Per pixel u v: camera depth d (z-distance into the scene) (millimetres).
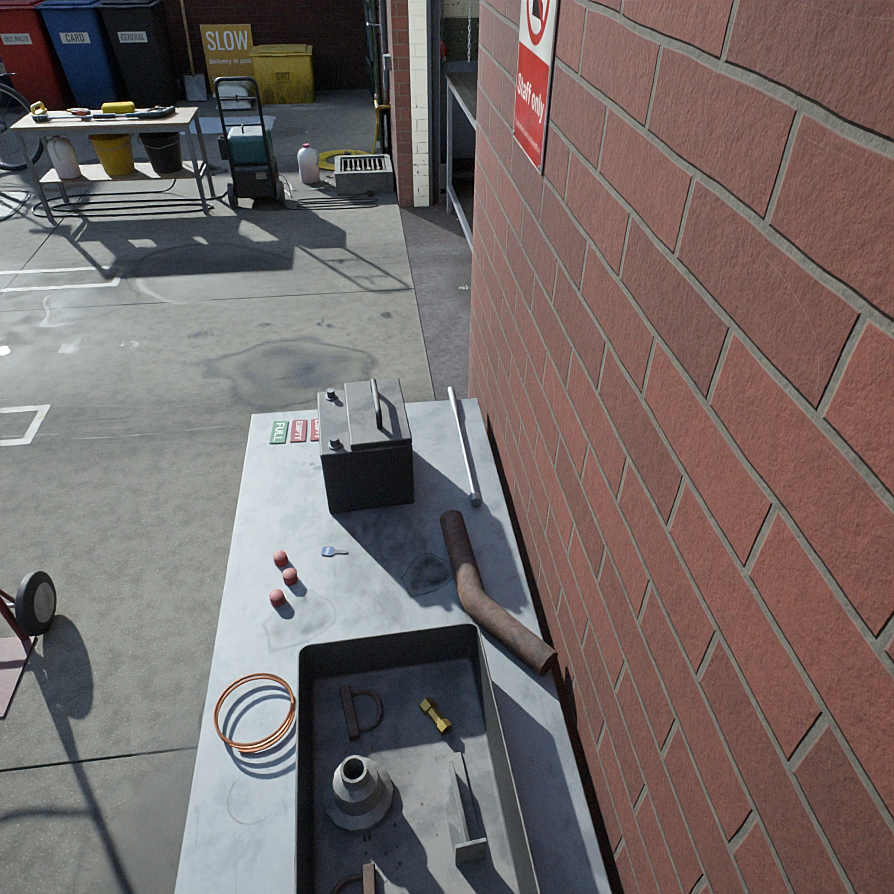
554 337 978
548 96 904
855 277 364
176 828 1667
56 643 2074
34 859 1614
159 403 3036
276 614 1153
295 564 1238
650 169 610
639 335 665
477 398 1782
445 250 4323
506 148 1198
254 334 3505
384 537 1291
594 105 740
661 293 608
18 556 2342
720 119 487
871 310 354
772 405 450
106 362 3294
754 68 441
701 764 601
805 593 430
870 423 361
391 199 5023
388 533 1299
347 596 1183
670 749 669
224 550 2366
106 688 1958
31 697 1936
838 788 412
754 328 464
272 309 3713
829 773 420
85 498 2564
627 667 776
